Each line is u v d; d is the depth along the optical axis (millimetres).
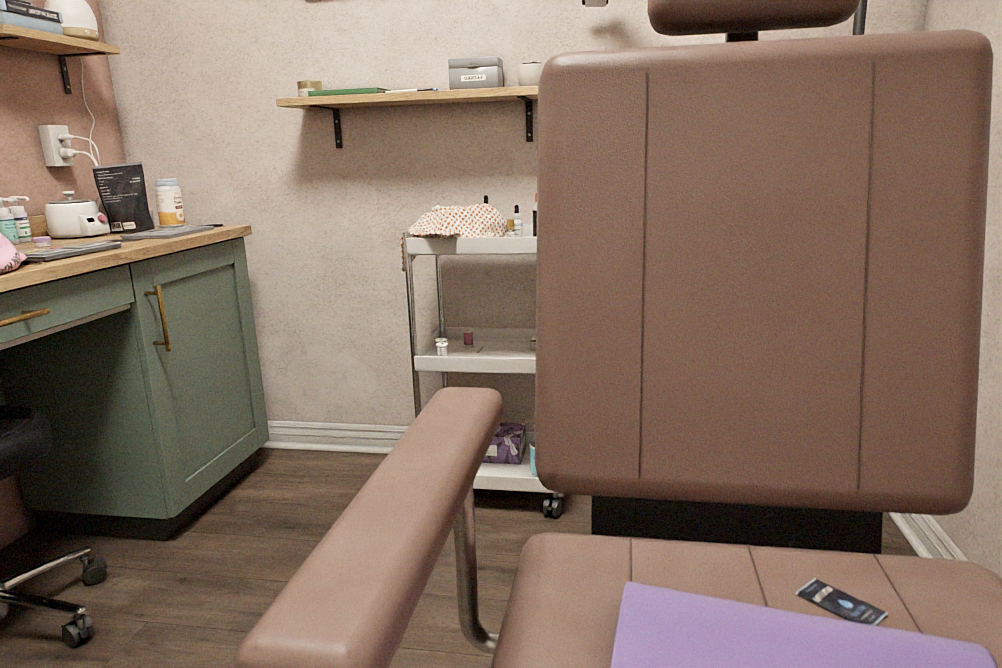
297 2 2052
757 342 780
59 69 2015
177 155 2249
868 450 765
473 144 2070
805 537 869
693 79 777
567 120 805
